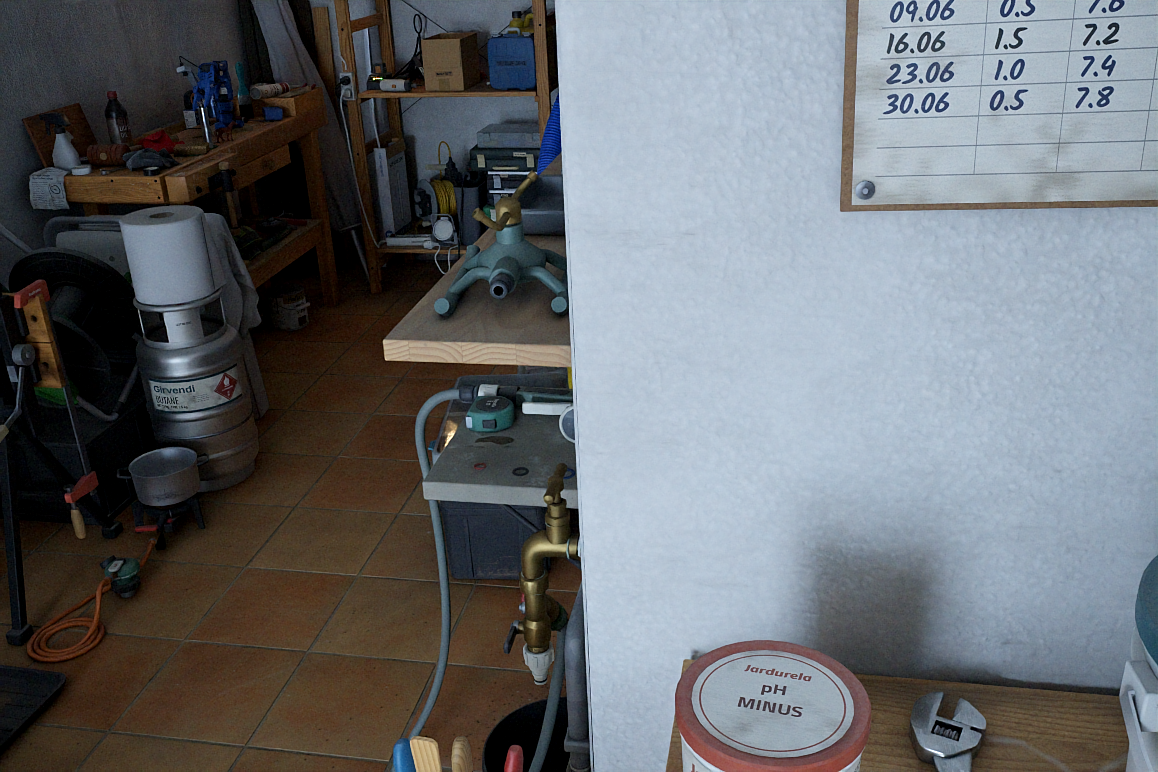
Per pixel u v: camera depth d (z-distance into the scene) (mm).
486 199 4923
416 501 3233
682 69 729
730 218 765
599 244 791
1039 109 689
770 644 712
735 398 822
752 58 717
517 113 5066
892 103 703
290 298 4554
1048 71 679
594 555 904
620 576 908
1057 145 695
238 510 3227
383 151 4834
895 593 864
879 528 843
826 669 689
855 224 749
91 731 2372
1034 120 692
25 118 3558
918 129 707
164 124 4359
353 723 2359
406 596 2788
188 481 3083
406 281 5156
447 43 4519
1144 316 738
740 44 715
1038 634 855
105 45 3974
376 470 3423
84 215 3889
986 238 736
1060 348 757
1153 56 664
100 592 2692
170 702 2447
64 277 3185
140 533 3129
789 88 721
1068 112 686
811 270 768
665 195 767
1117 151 690
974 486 812
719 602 901
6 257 3515
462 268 1057
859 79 701
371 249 4919
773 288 779
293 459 3515
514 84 4535
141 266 3063
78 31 3820
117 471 3075
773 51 713
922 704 828
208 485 3331
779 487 846
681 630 920
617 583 911
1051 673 868
